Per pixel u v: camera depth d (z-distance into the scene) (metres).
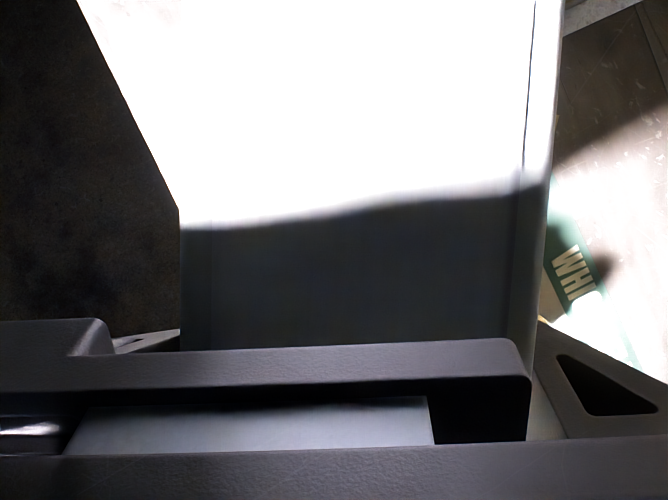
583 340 0.432
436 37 0.092
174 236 1.321
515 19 0.092
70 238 1.319
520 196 0.096
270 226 0.096
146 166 1.297
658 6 0.398
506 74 0.093
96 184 1.302
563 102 0.407
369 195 0.096
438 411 0.065
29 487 0.053
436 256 0.097
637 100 0.407
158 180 1.302
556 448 0.053
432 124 0.094
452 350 0.067
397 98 0.094
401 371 0.065
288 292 0.098
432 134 0.094
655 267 0.425
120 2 0.394
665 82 0.406
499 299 0.099
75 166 1.295
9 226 1.313
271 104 0.093
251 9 0.091
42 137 1.285
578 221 0.419
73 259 1.326
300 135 0.094
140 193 1.306
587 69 0.404
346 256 0.097
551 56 0.093
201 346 0.100
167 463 0.054
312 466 0.053
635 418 0.089
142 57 0.399
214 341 0.099
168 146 0.409
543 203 0.097
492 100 0.094
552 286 0.426
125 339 0.108
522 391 0.064
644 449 0.052
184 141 0.095
